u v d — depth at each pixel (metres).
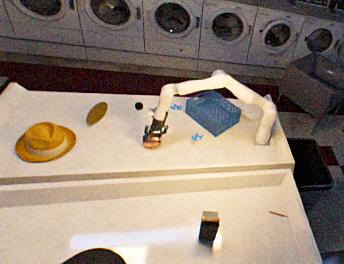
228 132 1.980
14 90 1.708
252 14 3.532
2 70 2.998
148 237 1.304
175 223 1.386
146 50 3.567
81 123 1.717
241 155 1.843
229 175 1.600
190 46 3.653
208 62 3.876
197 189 1.546
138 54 3.589
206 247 1.334
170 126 1.884
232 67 4.011
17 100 1.705
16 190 1.249
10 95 1.669
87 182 1.356
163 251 1.273
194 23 3.420
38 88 2.927
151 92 3.329
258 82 4.102
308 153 2.340
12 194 1.247
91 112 1.704
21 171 1.395
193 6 3.317
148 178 1.455
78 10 3.092
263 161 1.748
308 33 3.884
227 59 3.897
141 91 3.298
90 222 1.291
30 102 1.744
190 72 3.860
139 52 3.599
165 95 1.523
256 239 1.426
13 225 1.205
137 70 3.593
